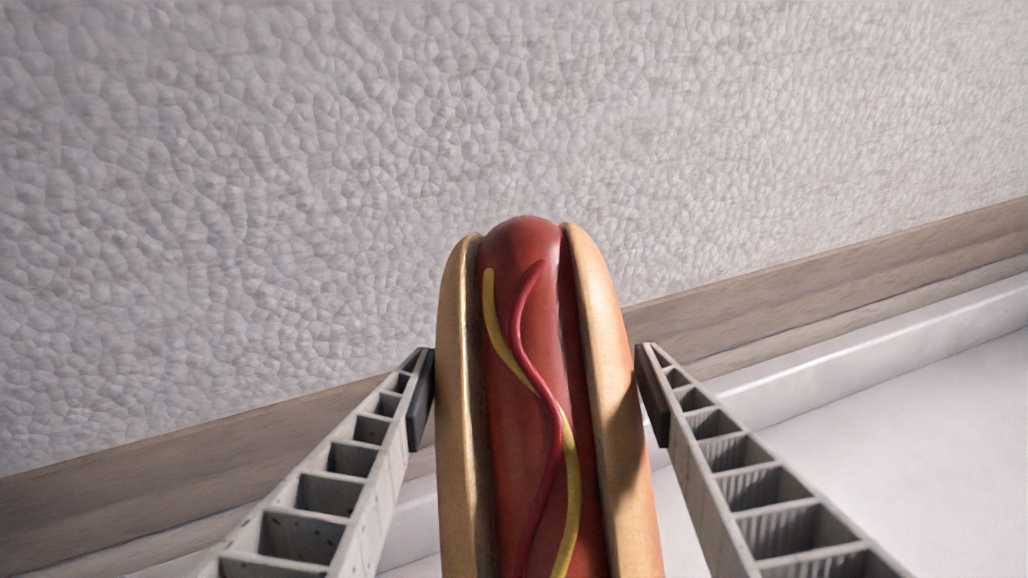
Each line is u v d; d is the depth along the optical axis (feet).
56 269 0.598
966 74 0.979
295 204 0.659
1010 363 1.417
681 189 0.871
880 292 1.207
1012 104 1.074
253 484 0.829
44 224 0.572
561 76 0.699
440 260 0.775
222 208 0.630
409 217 0.723
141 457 0.738
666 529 1.075
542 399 0.420
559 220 0.815
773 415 1.238
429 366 0.460
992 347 1.463
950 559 1.025
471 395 0.441
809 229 1.040
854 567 0.265
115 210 0.590
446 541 0.415
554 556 0.394
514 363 0.430
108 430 0.721
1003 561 1.021
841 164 0.979
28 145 0.532
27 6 0.480
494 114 0.692
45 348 0.637
